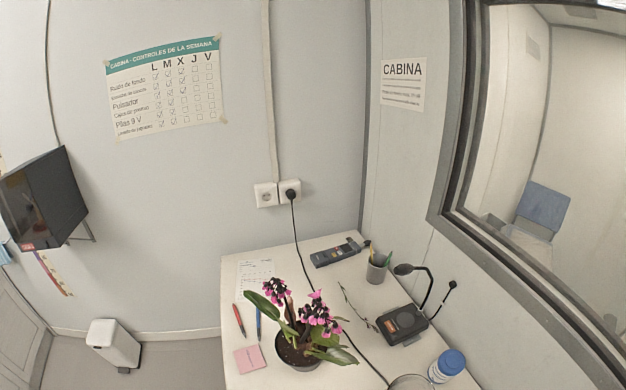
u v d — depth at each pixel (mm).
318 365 459
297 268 812
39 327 586
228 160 767
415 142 574
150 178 690
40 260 571
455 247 484
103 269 754
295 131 799
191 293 980
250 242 952
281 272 794
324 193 957
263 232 950
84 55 396
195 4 482
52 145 461
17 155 369
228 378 429
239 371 447
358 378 440
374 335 554
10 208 274
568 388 123
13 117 301
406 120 589
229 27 561
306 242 948
